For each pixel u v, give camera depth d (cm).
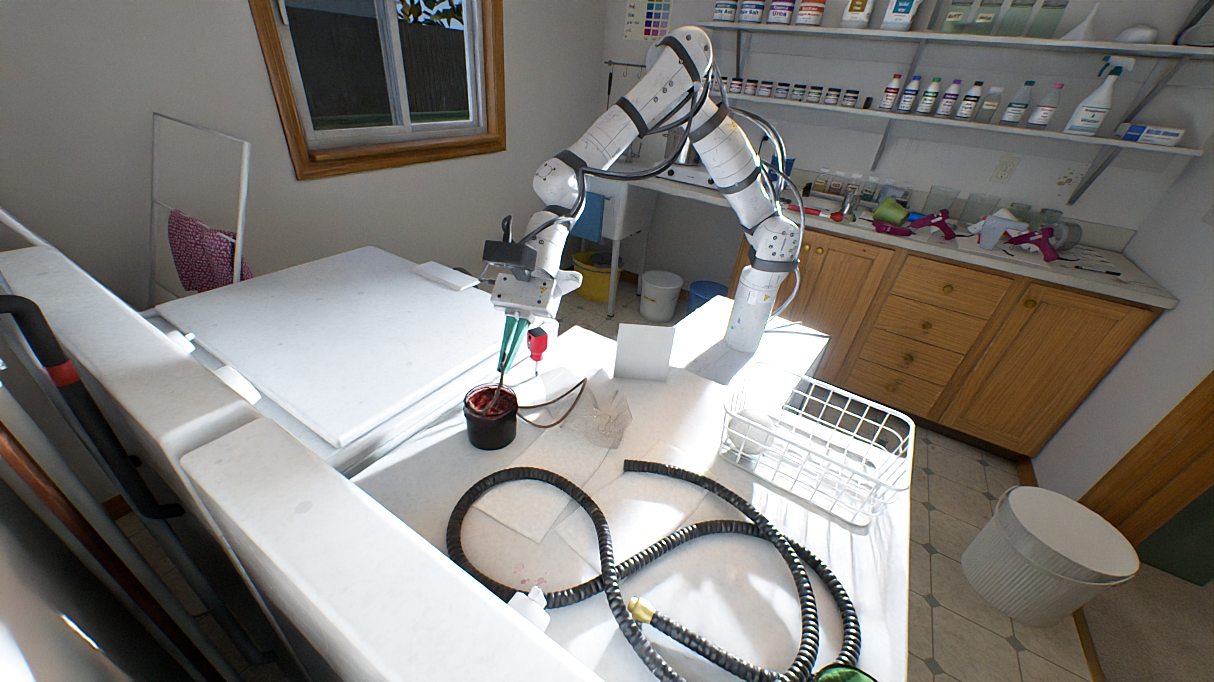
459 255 237.7
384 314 95.3
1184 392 134.8
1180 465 133.3
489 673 29.7
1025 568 137.3
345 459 64.1
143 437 50.2
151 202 125.1
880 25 206.5
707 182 229.8
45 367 46.7
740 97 232.0
